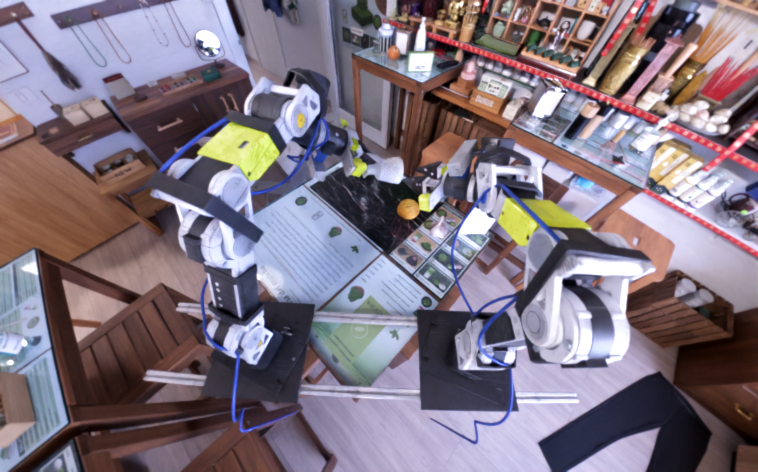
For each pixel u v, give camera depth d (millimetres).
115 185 1497
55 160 1358
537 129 1091
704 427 1256
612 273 196
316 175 461
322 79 383
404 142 2094
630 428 1266
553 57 1088
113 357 775
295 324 537
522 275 1636
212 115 1652
